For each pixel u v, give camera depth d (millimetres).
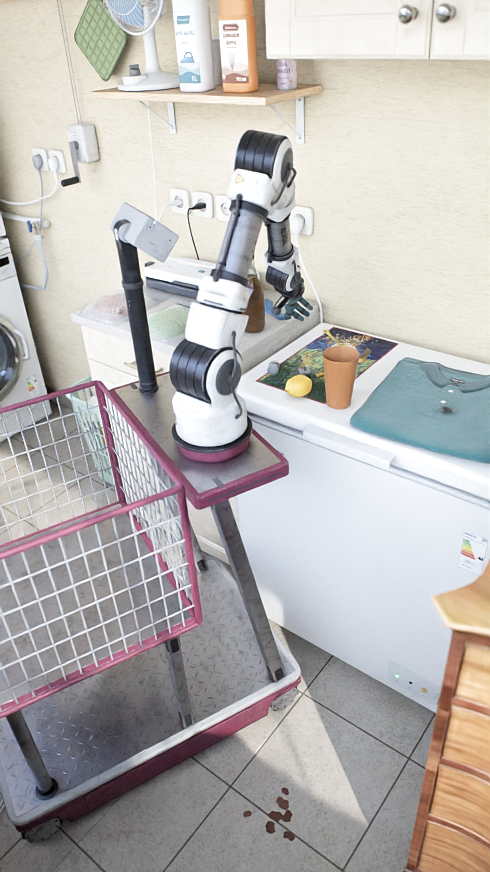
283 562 1861
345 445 1446
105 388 1579
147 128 2107
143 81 1769
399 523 1505
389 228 1750
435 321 1797
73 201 2510
